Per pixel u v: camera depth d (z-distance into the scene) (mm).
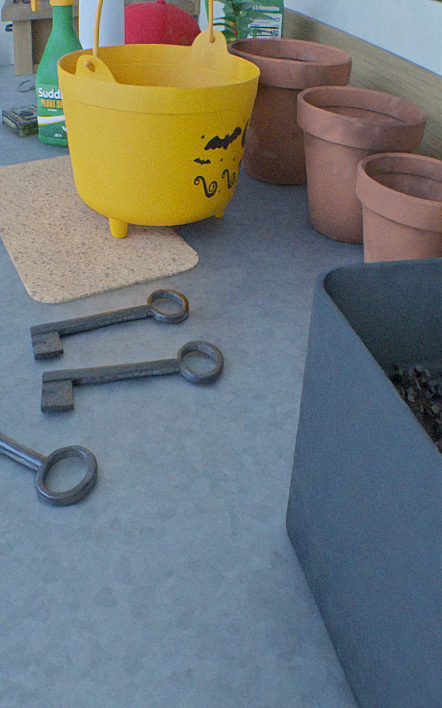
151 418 410
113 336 482
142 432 399
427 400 292
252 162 753
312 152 607
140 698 263
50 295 520
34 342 459
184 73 686
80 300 521
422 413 298
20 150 819
